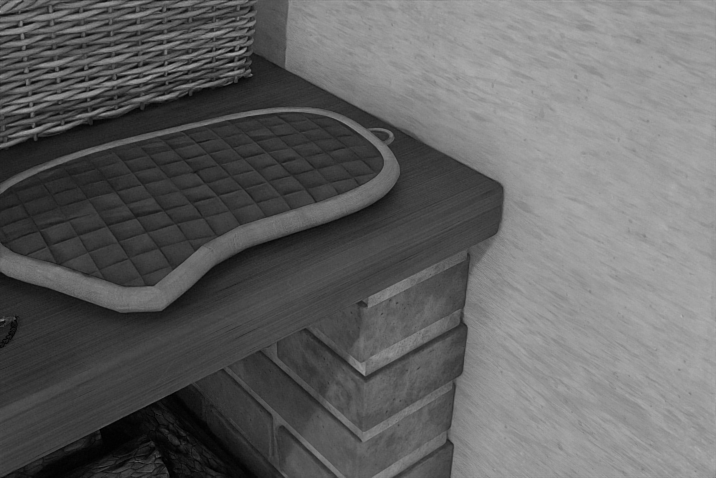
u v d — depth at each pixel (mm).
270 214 593
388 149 673
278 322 570
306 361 762
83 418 499
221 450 967
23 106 717
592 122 591
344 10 747
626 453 670
